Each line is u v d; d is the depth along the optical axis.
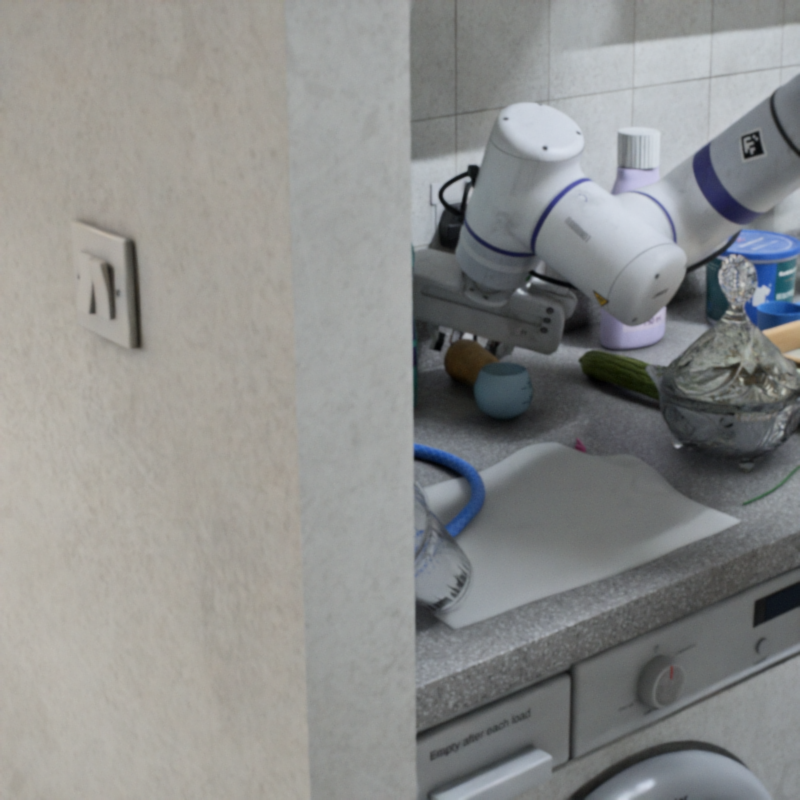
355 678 1.239
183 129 1.183
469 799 1.422
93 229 1.303
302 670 1.210
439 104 1.993
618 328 2.114
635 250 1.744
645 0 2.164
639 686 1.566
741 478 1.722
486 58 2.021
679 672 1.571
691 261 1.885
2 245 1.459
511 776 1.450
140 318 1.289
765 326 2.090
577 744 1.537
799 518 1.623
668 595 1.494
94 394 1.378
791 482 1.710
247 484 1.215
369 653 1.242
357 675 1.240
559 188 1.790
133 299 1.284
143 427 1.322
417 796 1.419
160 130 1.208
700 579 1.517
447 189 2.030
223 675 1.305
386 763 1.282
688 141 2.280
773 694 1.724
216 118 1.146
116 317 1.300
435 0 1.951
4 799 1.749
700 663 1.624
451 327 1.979
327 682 1.223
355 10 1.093
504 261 1.866
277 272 1.127
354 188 1.128
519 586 1.489
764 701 1.717
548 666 1.415
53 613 1.539
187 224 1.205
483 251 1.867
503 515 1.636
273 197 1.112
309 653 1.205
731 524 1.610
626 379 1.956
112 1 1.225
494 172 1.808
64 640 1.532
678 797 1.584
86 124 1.294
